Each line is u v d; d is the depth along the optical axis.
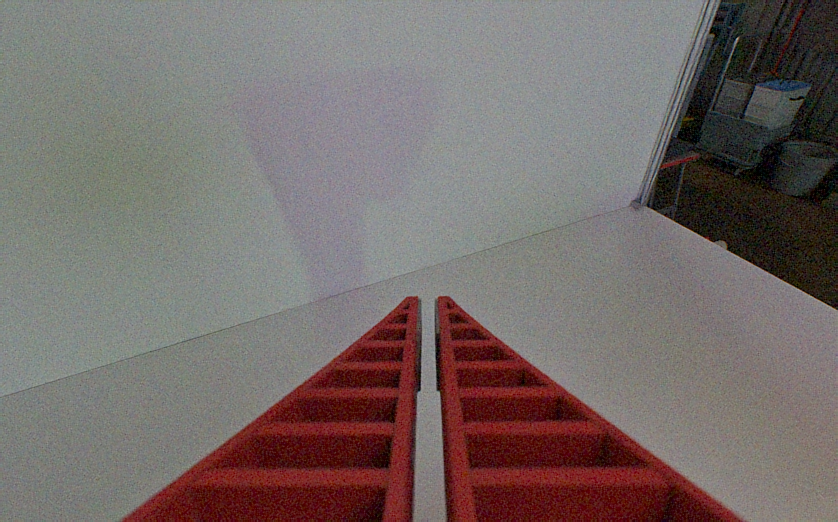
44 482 0.526
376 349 0.102
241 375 0.654
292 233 0.688
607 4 0.708
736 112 2.689
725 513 0.053
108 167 0.523
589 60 0.756
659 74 0.853
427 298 0.793
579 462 0.071
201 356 0.686
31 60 0.440
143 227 0.581
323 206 0.685
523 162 0.824
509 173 0.824
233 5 0.488
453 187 0.782
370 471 0.061
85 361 0.654
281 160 0.613
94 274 0.587
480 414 0.081
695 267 0.861
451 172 0.760
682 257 0.889
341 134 0.631
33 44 0.434
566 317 0.749
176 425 0.587
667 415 0.592
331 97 0.595
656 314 0.753
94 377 0.654
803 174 2.494
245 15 0.499
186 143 0.547
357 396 0.081
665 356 0.676
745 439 0.562
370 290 0.813
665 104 0.911
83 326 0.621
